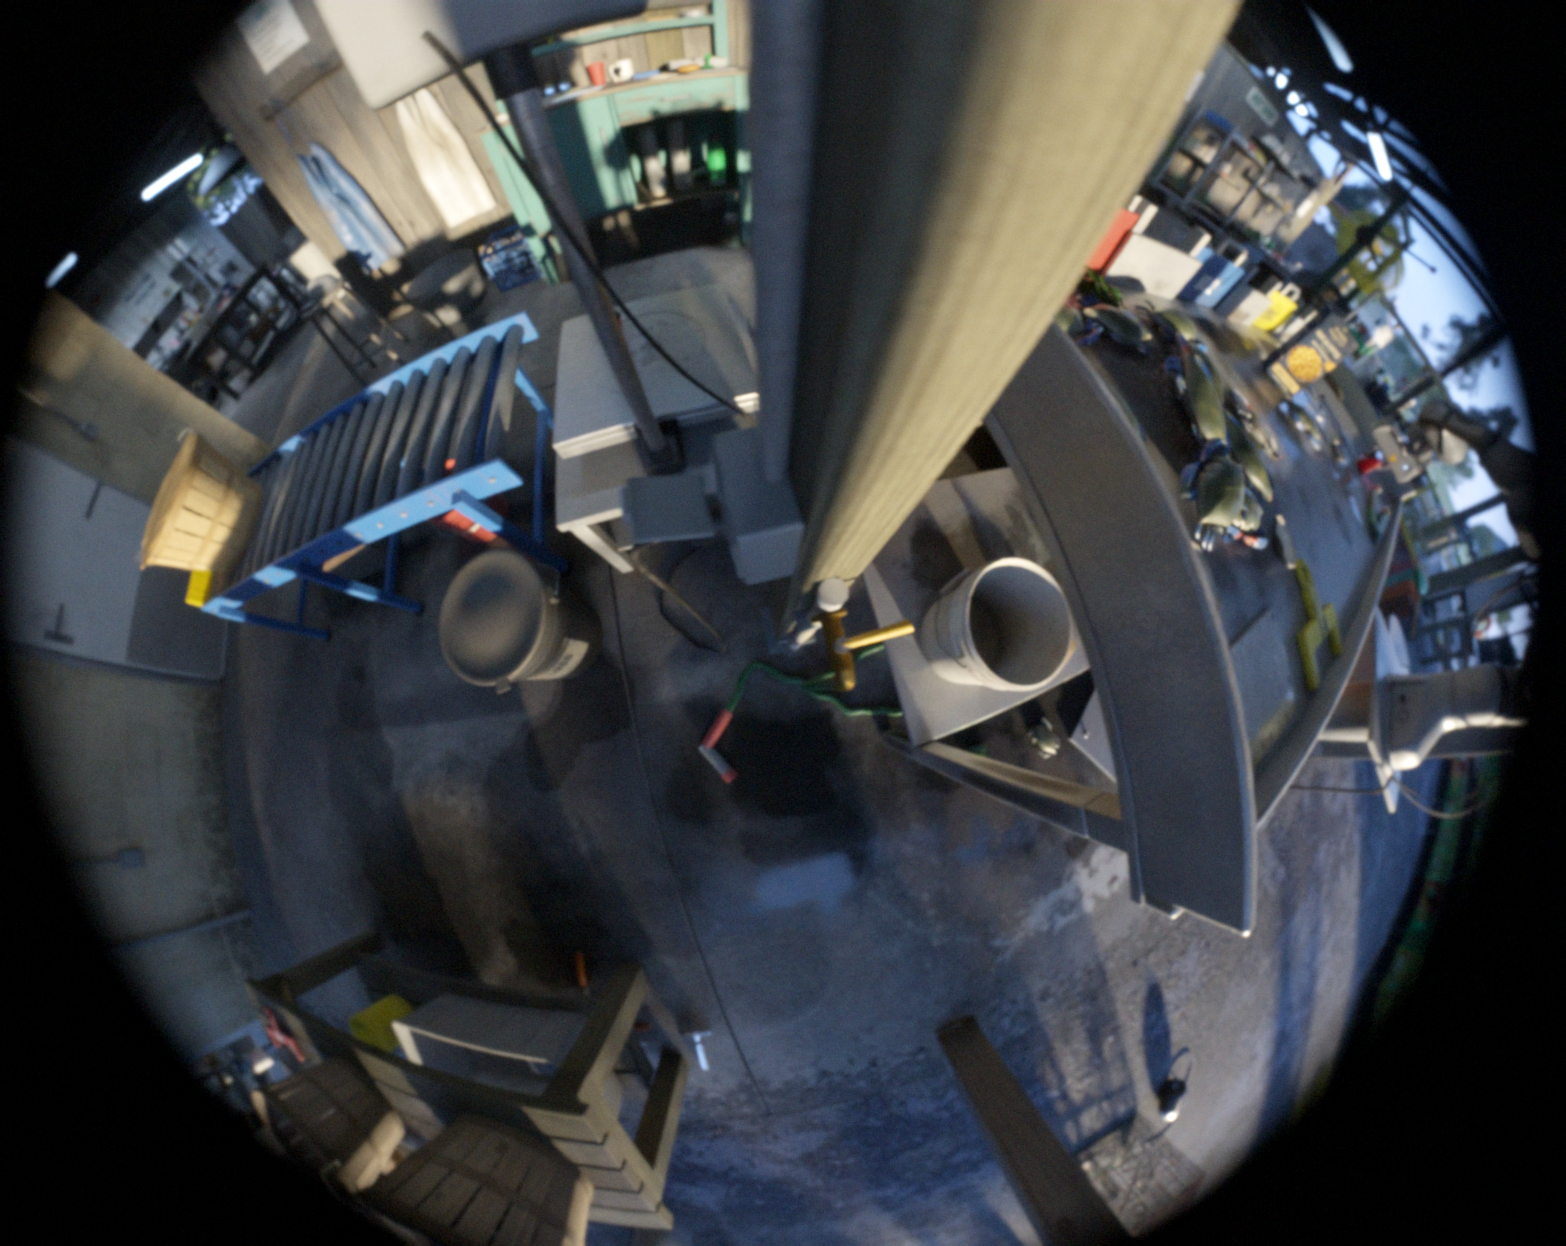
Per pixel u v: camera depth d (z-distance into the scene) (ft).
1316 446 1.011
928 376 0.437
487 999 1.812
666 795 3.076
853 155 0.210
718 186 4.801
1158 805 0.530
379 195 3.158
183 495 1.153
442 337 5.175
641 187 4.930
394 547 3.281
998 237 0.247
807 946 2.586
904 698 2.485
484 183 3.946
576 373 2.508
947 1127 1.466
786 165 0.249
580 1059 1.232
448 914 2.453
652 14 2.285
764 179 0.265
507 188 3.507
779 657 3.485
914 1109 1.667
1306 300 1.814
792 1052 2.112
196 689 2.374
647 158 4.313
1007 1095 1.092
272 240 6.690
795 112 0.200
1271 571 0.798
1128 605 0.630
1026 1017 2.059
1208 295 1.328
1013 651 2.343
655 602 3.643
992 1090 1.202
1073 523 0.758
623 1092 1.535
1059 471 0.764
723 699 3.364
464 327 5.211
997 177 0.190
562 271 5.603
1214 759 0.406
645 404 1.909
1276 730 0.595
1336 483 1.001
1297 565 0.777
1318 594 0.760
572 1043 1.514
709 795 3.078
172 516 1.065
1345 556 0.823
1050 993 2.143
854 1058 2.054
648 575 1.272
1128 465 0.567
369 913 2.263
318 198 2.348
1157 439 0.955
